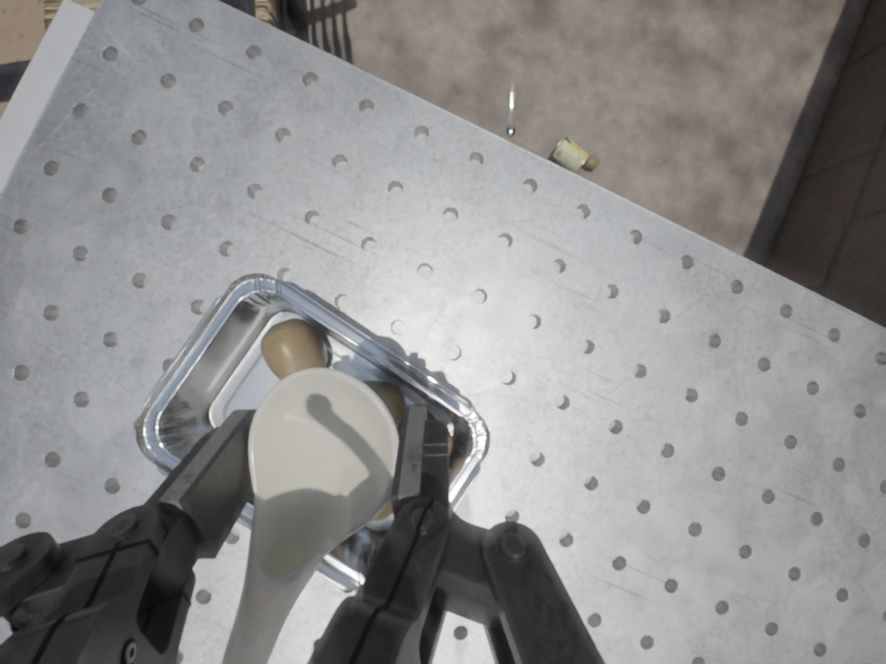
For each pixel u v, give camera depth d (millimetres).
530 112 1223
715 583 300
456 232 292
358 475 108
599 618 297
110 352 276
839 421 308
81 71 278
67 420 273
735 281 310
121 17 280
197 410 267
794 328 307
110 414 275
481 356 292
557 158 1183
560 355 295
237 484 102
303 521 111
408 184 291
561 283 296
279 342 234
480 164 306
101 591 64
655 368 300
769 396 305
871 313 879
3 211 273
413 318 289
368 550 265
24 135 277
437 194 292
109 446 274
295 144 286
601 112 1238
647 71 1250
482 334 292
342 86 289
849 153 1120
